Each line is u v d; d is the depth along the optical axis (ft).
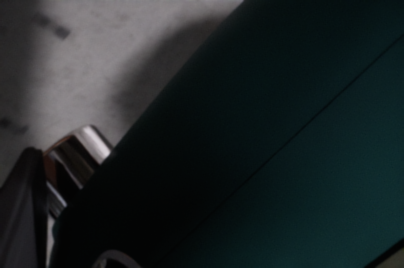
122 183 0.410
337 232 0.353
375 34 0.303
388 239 0.367
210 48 0.374
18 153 0.674
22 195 0.428
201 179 0.367
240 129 0.348
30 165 0.450
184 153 0.372
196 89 0.371
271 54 0.333
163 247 0.392
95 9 0.609
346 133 0.321
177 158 0.376
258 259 0.371
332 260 0.369
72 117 0.663
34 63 0.627
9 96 0.640
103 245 0.421
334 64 0.314
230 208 0.362
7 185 0.433
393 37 0.300
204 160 0.364
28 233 0.429
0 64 0.622
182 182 0.375
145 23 0.624
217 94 0.357
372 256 0.381
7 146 0.668
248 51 0.344
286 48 0.327
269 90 0.335
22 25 0.605
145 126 0.407
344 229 0.351
